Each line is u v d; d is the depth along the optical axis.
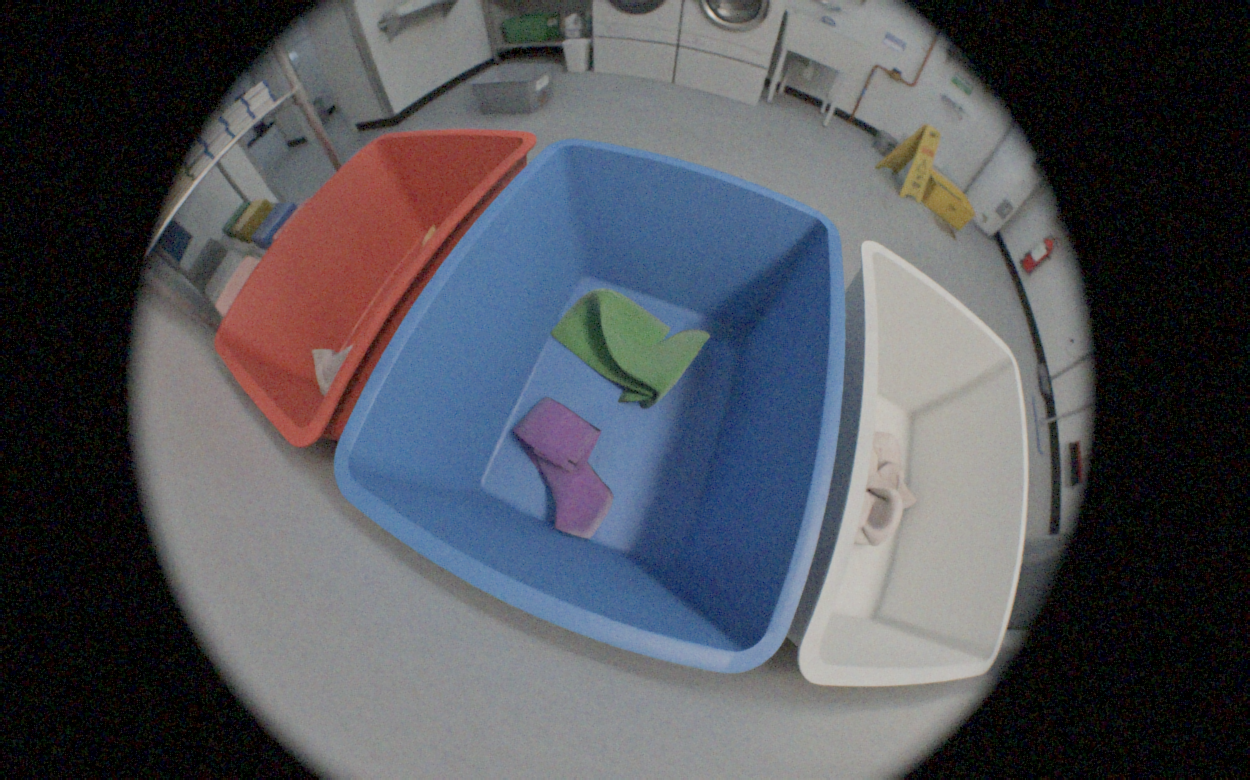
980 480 0.300
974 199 1.545
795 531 0.220
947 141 1.493
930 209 1.605
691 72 1.815
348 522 0.216
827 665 0.172
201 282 0.468
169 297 0.195
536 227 0.407
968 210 1.358
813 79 1.844
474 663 0.132
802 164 1.574
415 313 0.277
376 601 0.138
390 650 0.104
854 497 0.222
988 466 0.292
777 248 0.405
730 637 0.208
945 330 0.344
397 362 0.263
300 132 1.889
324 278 0.463
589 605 0.207
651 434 0.510
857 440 0.240
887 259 0.326
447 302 0.304
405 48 1.370
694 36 1.515
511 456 0.495
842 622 0.338
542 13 1.909
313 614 0.090
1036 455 0.907
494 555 0.233
